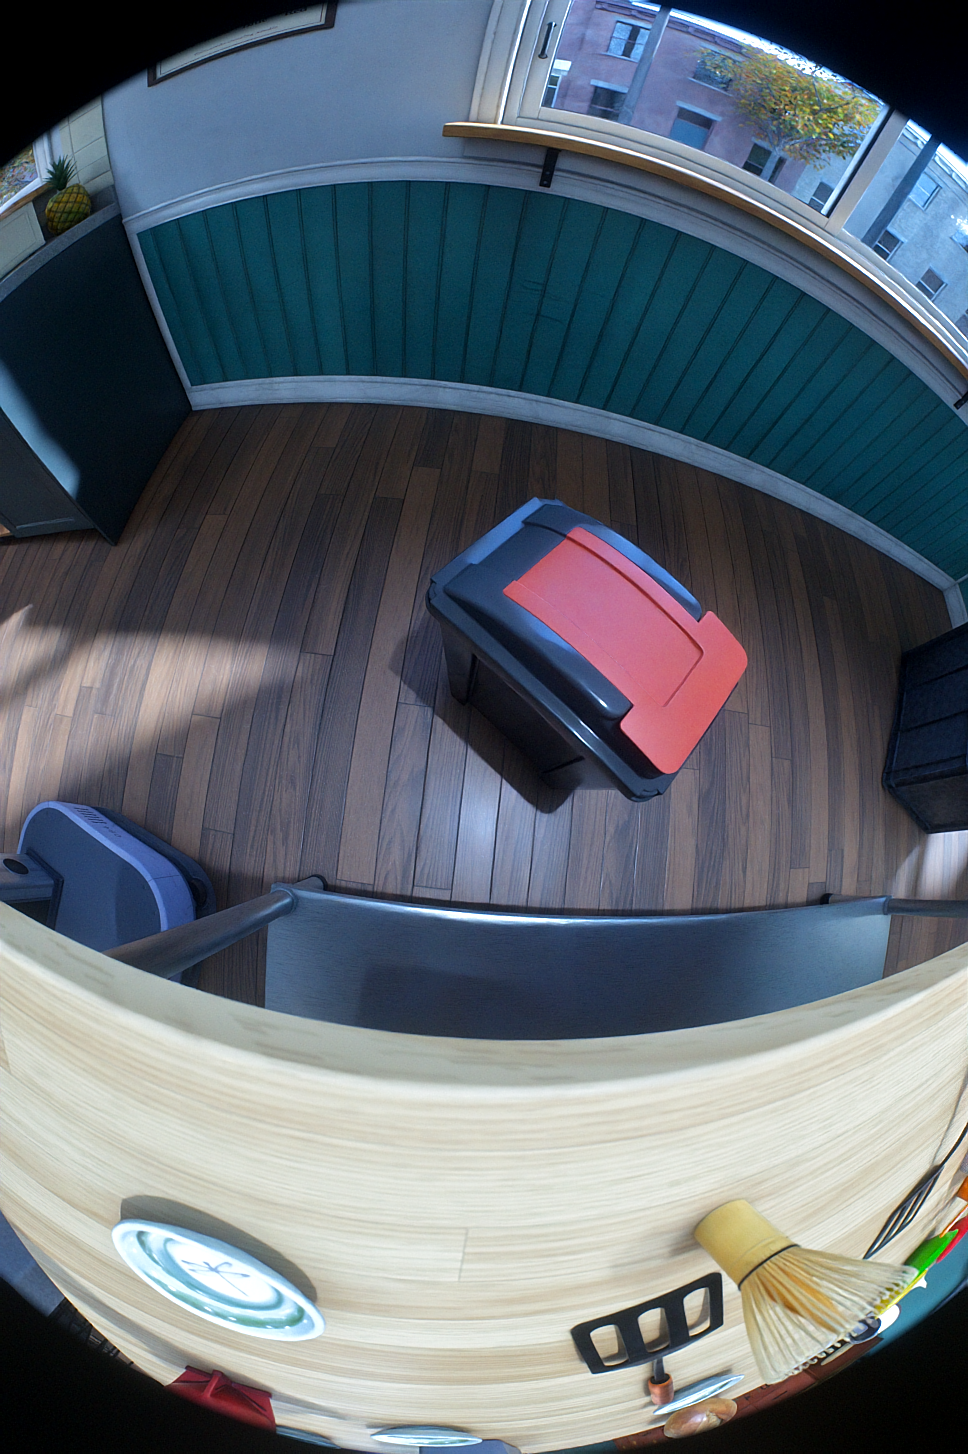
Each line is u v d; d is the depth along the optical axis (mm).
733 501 1308
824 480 1196
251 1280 64
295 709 981
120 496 958
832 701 1180
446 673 1042
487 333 954
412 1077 116
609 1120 113
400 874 932
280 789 938
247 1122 98
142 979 131
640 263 665
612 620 557
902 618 1346
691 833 1029
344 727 986
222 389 1091
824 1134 113
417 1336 67
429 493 1152
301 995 629
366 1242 88
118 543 1013
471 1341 68
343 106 237
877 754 1169
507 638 566
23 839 586
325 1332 60
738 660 573
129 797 879
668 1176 107
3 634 896
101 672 930
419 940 677
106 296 503
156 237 457
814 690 1177
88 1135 79
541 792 1008
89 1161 74
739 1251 71
